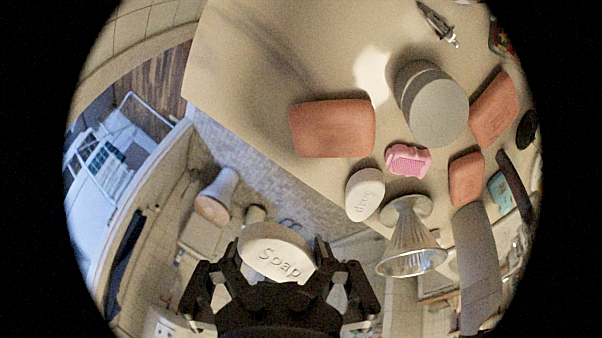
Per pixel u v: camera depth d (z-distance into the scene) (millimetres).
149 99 1259
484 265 150
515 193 104
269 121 216
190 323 75
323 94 180
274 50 155
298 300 94
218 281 127
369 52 139
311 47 148
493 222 249
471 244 193
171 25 425
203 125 1383
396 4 98
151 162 996
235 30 143
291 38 144
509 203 180
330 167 248
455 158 185
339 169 247
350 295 120
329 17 124
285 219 2123
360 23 122
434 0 79
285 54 157
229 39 150
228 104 208
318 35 138
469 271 173
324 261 142
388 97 164
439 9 83
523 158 126
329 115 166
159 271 1213
